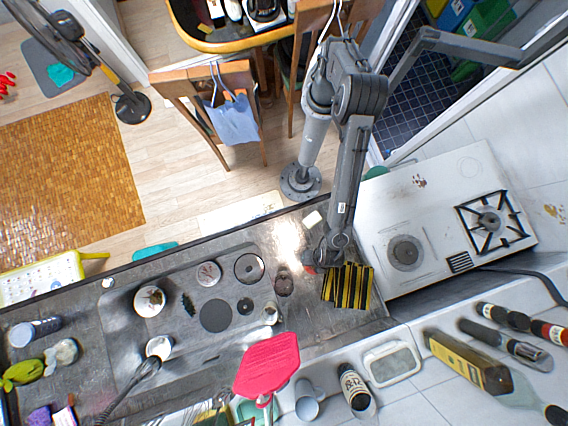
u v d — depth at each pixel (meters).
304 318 0.658
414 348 0.547
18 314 0.661
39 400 0.628
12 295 1.219
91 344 0.649
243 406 0.527
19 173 1.596
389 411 0.440
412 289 0.689
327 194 0.704
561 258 0.628
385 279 0.694
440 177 0.739
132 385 0.448
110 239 1.534
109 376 0.637
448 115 0.895
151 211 1.561
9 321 0.658
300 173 1.340
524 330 0.498
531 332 0.509
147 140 1.635
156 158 1.615
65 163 1.605
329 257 0.392
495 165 0.745
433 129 0.989
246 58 1.729
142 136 1.639
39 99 1.682
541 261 0.652
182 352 0.817
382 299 0.659
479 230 0.713
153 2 1.801
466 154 0.750
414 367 0.501
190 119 0.936
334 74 0.417
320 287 0.670
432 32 0.467
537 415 0.344
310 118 0.733
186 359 0.763
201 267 0.849
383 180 0.738
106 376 0.637
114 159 1.609
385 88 0.272
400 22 1.005
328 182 1.588
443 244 0.708
